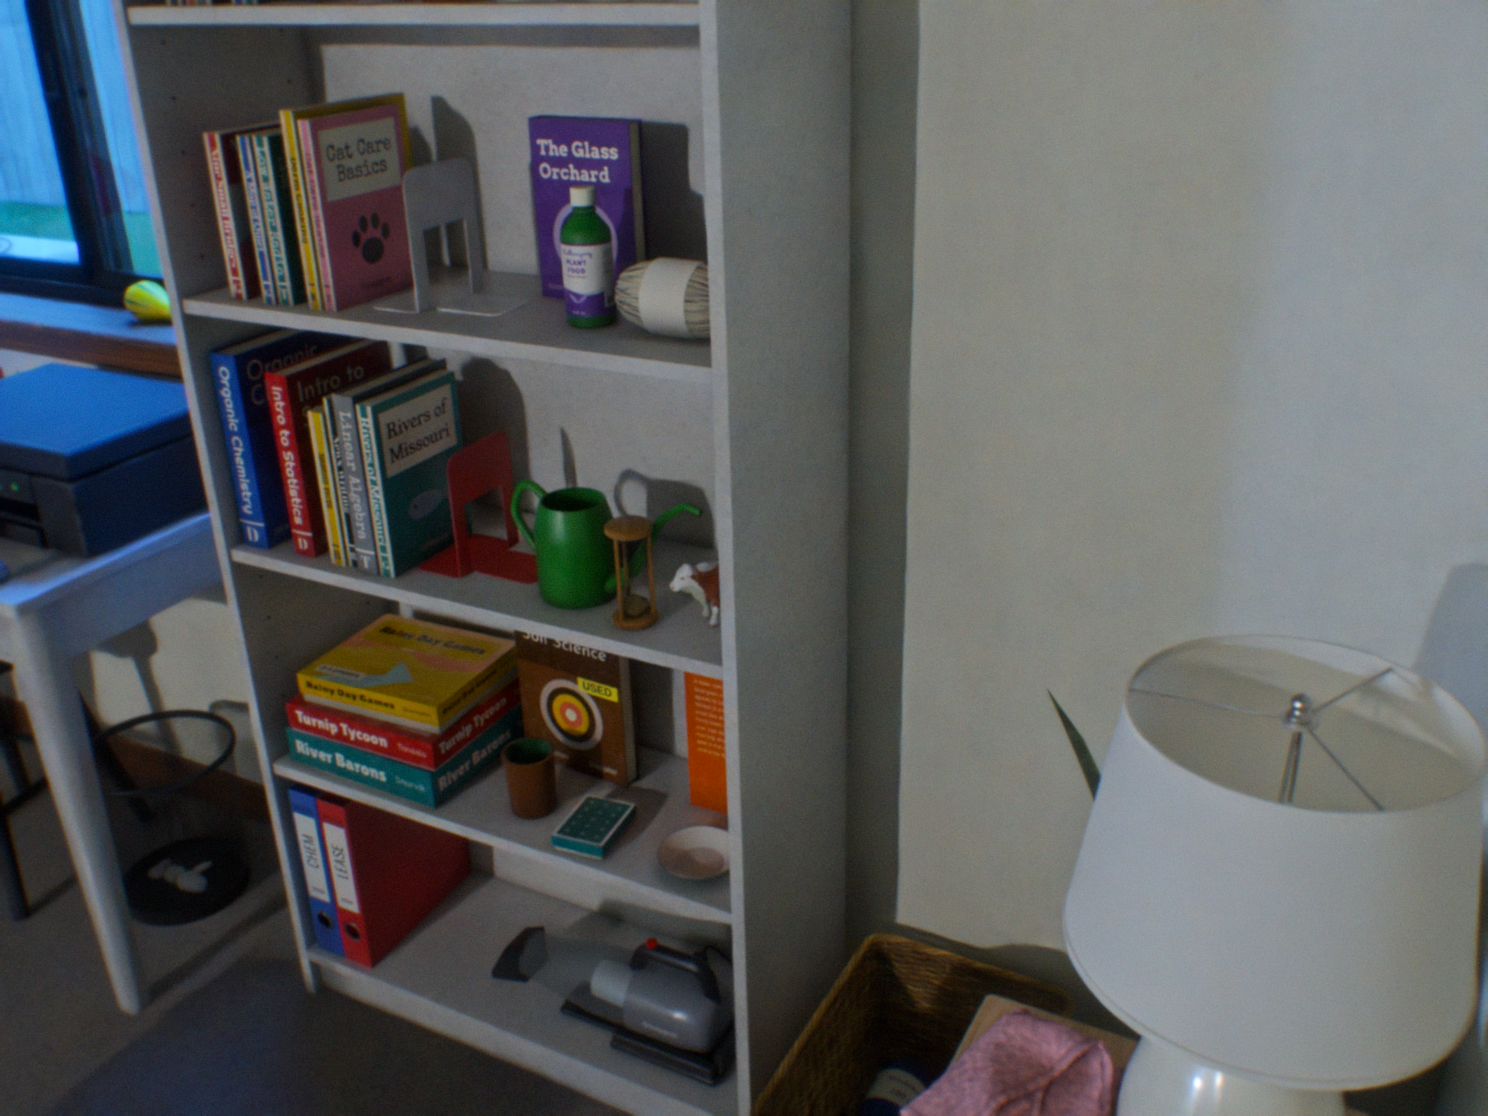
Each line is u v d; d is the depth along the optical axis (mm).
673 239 1669
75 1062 2047
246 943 2286
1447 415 1363
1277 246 1379
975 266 1536
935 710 1789
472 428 1939
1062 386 1542
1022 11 1409
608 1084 1934
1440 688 935
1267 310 1407
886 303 1604
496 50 1685
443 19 1377
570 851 1785
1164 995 892
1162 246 1432
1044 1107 1190
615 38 1603
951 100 1478
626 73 1613
